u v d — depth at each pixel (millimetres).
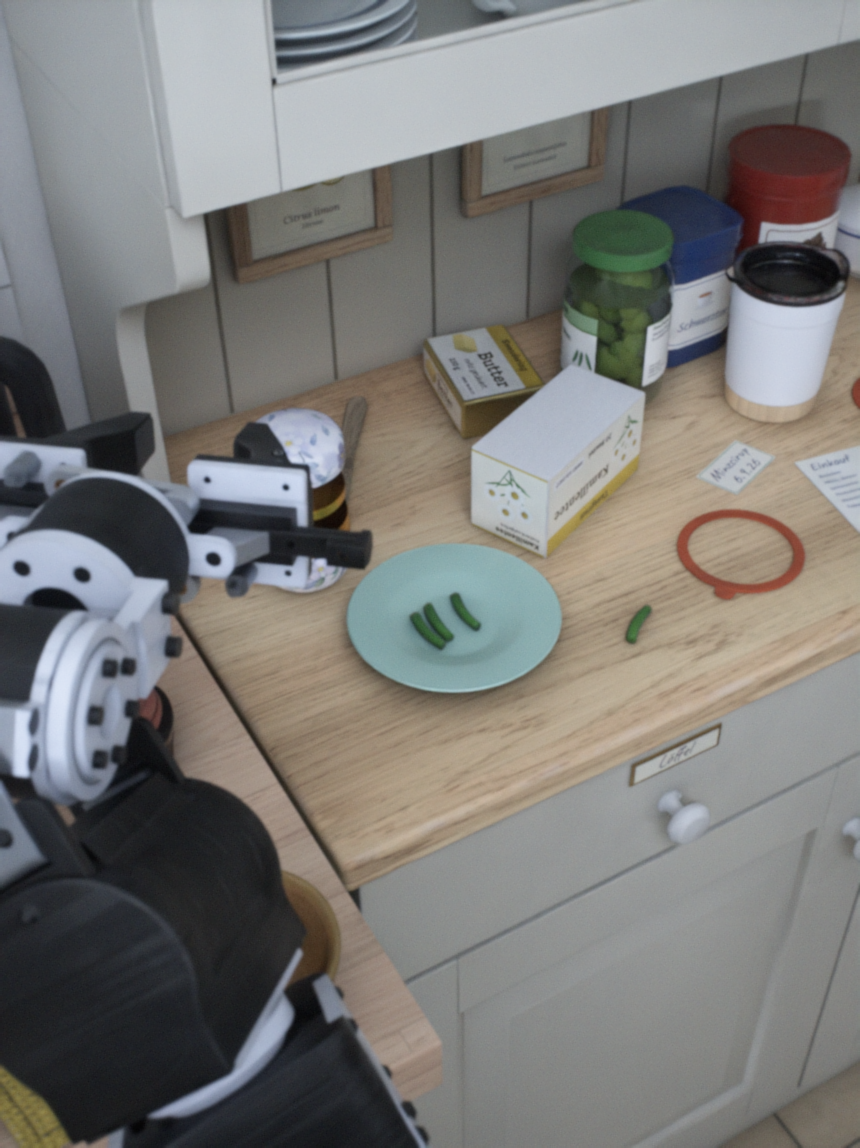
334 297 1141
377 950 708
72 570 444
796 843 1168
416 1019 679
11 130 950
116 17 690
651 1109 1336
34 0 818
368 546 500
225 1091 404
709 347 1211
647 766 957
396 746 888
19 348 766
